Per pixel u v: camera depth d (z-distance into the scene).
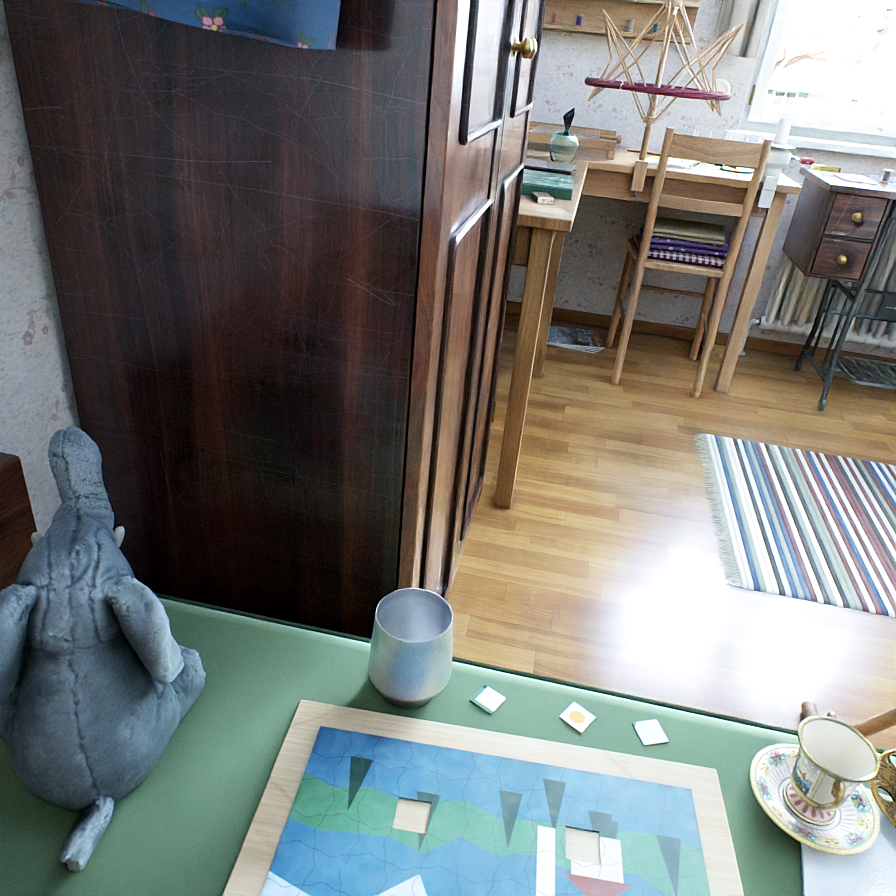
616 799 0.666
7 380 0.802
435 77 0.645
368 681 0.771
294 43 0.564
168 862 0.587
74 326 0.841
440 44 0.632
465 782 0.667
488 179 0.996
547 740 0.726
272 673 0.768
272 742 0.695
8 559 0.783
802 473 2.193
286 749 0.682
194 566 0.985
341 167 0.697
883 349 3.055
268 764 0.674
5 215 0.759
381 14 0.629
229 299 0.786
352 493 0.875
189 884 0.574
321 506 0.894
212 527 0.945
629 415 2.453
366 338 0.776
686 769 0.704
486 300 1.184
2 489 0.756
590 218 3.039
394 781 0.661
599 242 3.077
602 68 2.775
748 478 2.135
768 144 2.204
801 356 2.930
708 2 2.613
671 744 0.735
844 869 0.631
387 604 0.743
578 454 2.180
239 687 0.748
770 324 2.995
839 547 1.861
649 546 1.798
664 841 0.634
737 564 1.760
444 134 0.666
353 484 0.869
